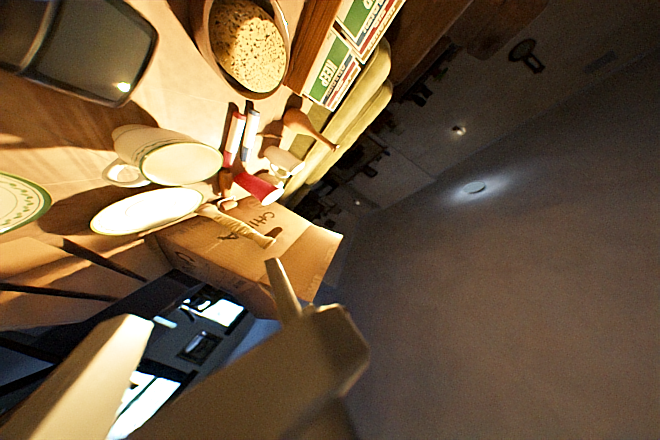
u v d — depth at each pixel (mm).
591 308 705
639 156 1025
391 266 1939
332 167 3426
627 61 1765
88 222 191
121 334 64
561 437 545
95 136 135
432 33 968
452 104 2439
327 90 251
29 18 72
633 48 1705
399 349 1133
